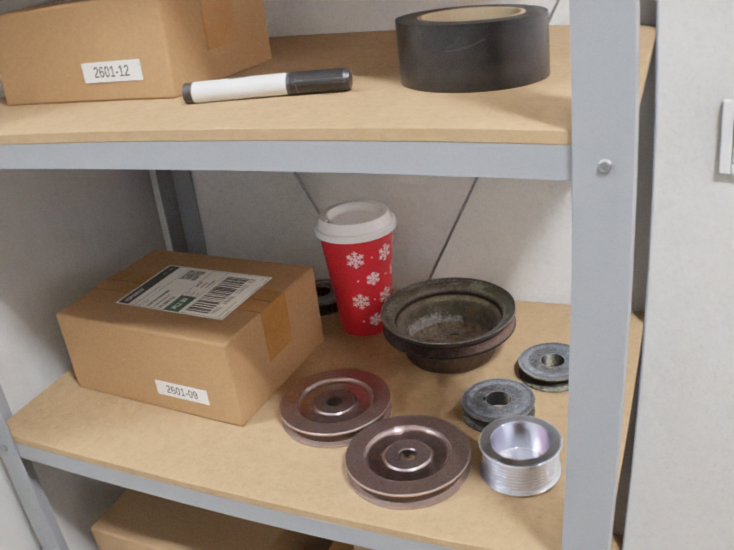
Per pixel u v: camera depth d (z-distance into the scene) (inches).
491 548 22.91
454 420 29.08
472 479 25.92
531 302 36.87
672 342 35.36
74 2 24.65
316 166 19.12
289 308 32.44
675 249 33.30
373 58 26.97
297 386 31.14
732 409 35.65
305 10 34.94
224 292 32.34
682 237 32.92
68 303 37.76
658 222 33.06
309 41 32.86
